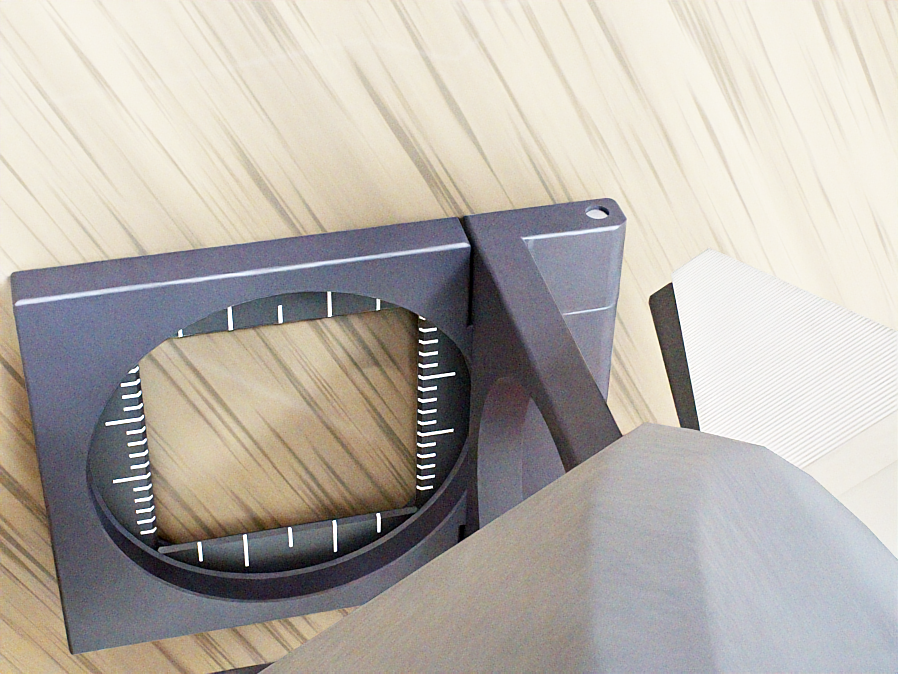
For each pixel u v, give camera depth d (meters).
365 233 0.108
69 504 0.112
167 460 0.117
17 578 0.120
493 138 0.107
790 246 0.119
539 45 0.104
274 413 0.116
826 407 0.073
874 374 0.073
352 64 0.102
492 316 0.106
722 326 0.087
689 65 0.108
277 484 0.120
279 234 0.108
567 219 0.109
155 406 0.114
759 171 0.114
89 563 0.115
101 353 0.105
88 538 0.114
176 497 0.119
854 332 0.077
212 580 0.121
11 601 0.121
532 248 0.108
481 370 0.110
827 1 0.107
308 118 0.103
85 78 0.098
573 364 0.098
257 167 0.104
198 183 0.104
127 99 0.099
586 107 0.108
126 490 0.116
